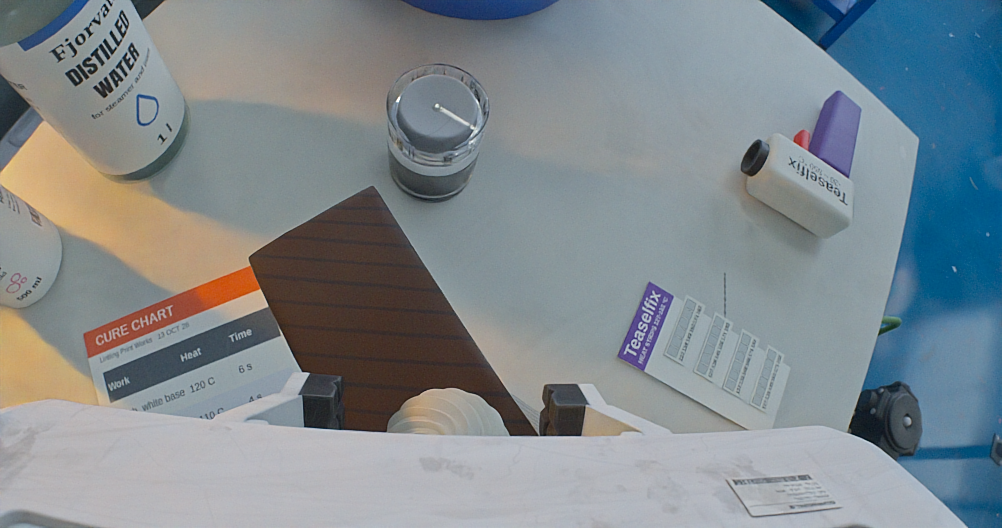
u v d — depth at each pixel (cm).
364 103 38.0
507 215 37.5
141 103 27.5
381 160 37.0
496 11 39.7
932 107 176.1
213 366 31.2
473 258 36.2
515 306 35.8
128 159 30.0
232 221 34.0
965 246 158.3
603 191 39.4
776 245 41.1
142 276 31.8
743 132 43.7
